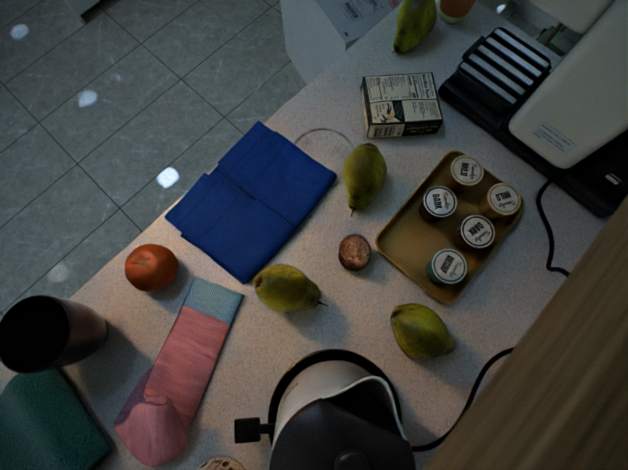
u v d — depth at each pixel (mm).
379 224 500
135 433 398
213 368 445
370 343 458
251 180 507
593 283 72
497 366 450
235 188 512
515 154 531
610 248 77
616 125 386
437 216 458
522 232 498
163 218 501
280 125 542
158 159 1517
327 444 251
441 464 69
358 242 457
